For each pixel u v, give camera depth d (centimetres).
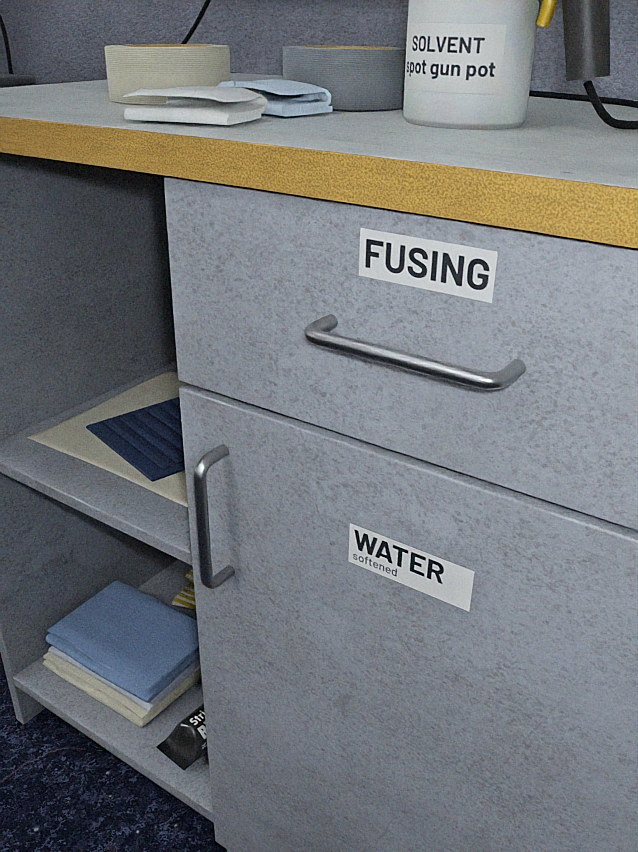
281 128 55.8
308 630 65.9
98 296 105.5
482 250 44.4
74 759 110.2
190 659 106.9
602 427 44.3
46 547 109.8
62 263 99.1
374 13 97.3
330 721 68.9
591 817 55.8
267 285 54.4
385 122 59.9
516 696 55.5
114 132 55.3
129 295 110.1
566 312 43.0
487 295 45.3
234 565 68.3
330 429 56.1
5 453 95.4
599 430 44.5
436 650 58.3
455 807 63.8
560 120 63.5
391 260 48.0
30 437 98.9
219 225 54.9
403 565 56.9
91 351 107.1
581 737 53.5
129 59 68.5
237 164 50.2
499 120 56.5
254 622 69.8
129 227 106.7
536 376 45.5
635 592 47.0
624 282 40.6
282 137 51.6
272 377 57.4
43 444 97.5
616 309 41.4
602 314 41.9
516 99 56.6
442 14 53.8
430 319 48.1
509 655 54.5
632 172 41.7
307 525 61.2
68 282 100.7
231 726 78.6
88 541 116.5
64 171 95.6
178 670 105.0
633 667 49.1
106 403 107.8
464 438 49.9
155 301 114.7
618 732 51.6
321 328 50.7
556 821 57.9
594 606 49.0
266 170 49.1
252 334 56.9
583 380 43.9
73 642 107.0
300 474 59.5
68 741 112.9
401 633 59.7
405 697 62.2
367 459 55.2
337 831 74.9
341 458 56.5
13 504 103.0
